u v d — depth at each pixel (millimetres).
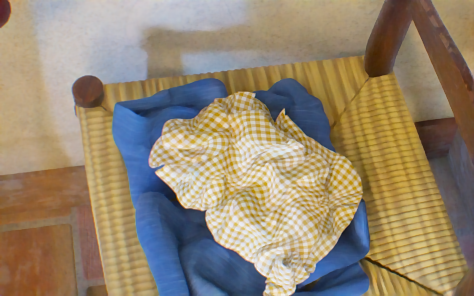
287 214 915
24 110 1256
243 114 956
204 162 921
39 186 1407
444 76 981
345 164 989
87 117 1063
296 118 1024
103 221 993
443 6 1288
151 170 1005
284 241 901
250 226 901
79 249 1444
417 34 1329
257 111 960
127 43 1194
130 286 955
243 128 945
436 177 1605
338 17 1255
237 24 1217
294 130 982
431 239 1034
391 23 1071
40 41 1146
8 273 1399
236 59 1279
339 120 1111
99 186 1015
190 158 924
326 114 1111
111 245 979
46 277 1406
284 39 1267
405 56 1368
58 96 1250
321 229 921
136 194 992
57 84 1227
